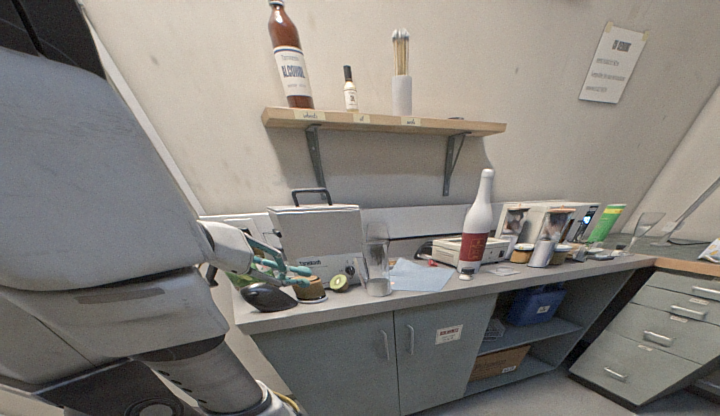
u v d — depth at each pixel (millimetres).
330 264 641
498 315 1419
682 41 817
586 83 806
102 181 99
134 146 103
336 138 692
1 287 113
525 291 1170
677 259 906
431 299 681
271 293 554
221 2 484
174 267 133
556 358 1514
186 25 489
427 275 789
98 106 92
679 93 944
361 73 618
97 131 94
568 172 1025
